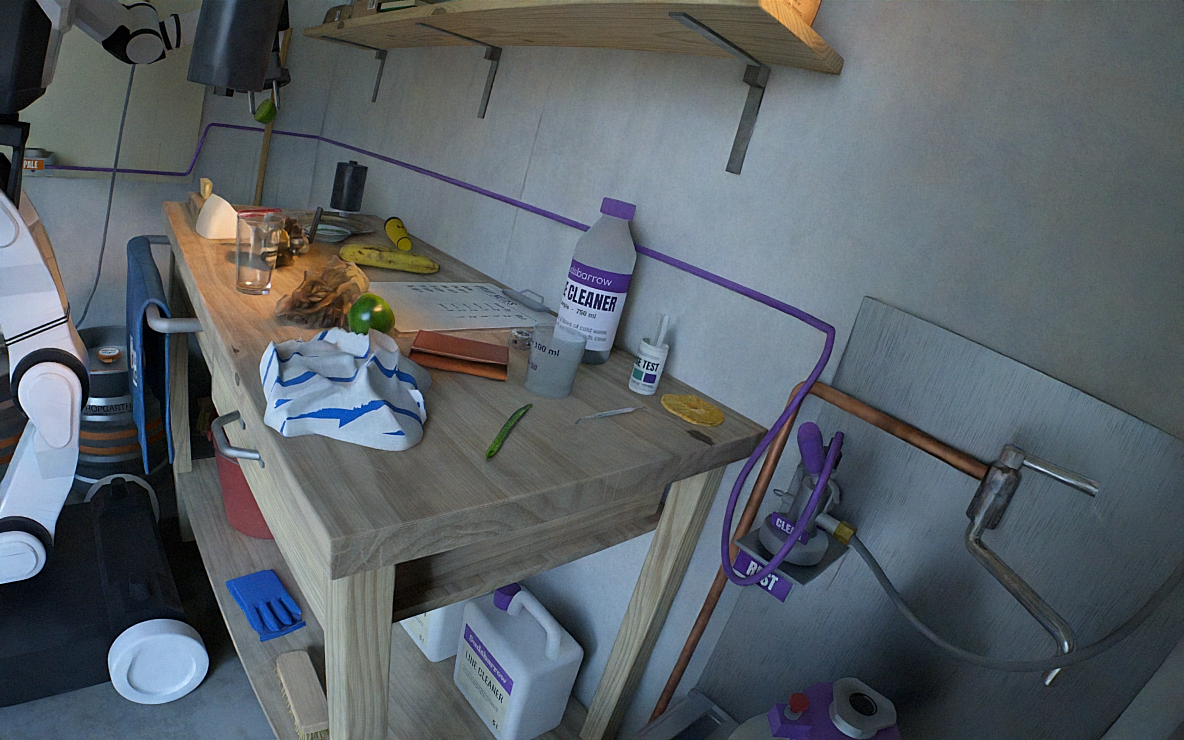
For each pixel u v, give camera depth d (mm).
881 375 637
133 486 1133
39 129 1101
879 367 638
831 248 676
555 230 990
